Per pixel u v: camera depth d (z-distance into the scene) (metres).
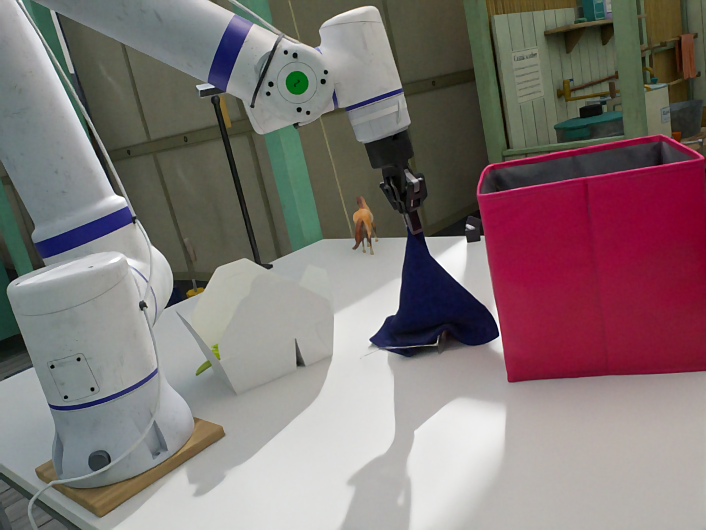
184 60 0.794
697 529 0.552
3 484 2.612
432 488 0.690
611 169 1.007
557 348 0.847
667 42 4.345
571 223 0.790
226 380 1.067
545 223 0.798
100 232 0.939
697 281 0.770
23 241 4.354
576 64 3.365
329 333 1.106
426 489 0.690
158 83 2.796
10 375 4.026
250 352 1.037
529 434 0.750
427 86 2.961
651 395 0.774
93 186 0.951
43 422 1.114
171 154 2.919
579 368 0.847
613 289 0.802
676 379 0.797
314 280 1.176
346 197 2.554
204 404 1.038
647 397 0.771
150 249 0.945
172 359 1.290
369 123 0.972
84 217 0.927
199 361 1.243
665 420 0.717
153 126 2.927
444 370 0.966
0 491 2.559
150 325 0.854
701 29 4.901
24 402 1.234
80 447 0.815
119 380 0.817
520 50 2.904
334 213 2.499
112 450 0.812
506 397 0.846
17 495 2.496
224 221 2.812
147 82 2.847
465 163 3.222
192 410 1.026
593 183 0.769
